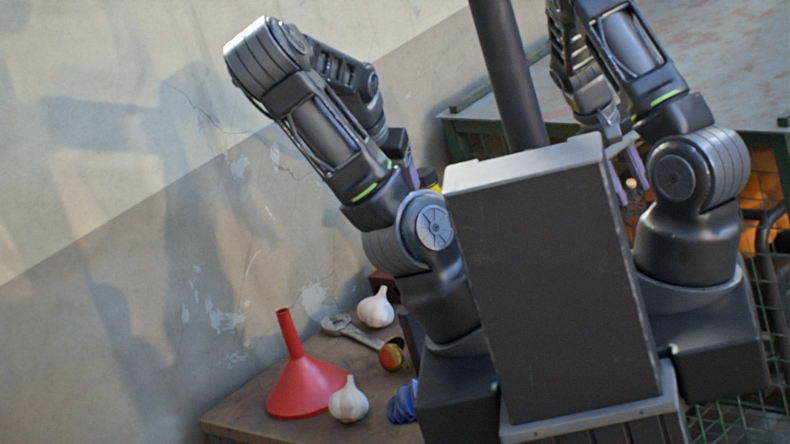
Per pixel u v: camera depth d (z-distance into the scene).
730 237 2.410
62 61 2.807
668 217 2.415
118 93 2.886
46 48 2.785
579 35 2.676
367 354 3.048
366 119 2.758
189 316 3.020
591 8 2.445
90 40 2.841
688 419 4.038
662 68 2.412
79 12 2.823
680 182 2.378
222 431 2.967
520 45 2.270
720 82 3.095
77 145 2.838
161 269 2.972
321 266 3.222
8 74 2.741
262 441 2.898
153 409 2.980
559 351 2.253
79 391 2.874
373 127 2.782
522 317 2.238
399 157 2.822
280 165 3.137
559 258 2.202
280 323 2.907
